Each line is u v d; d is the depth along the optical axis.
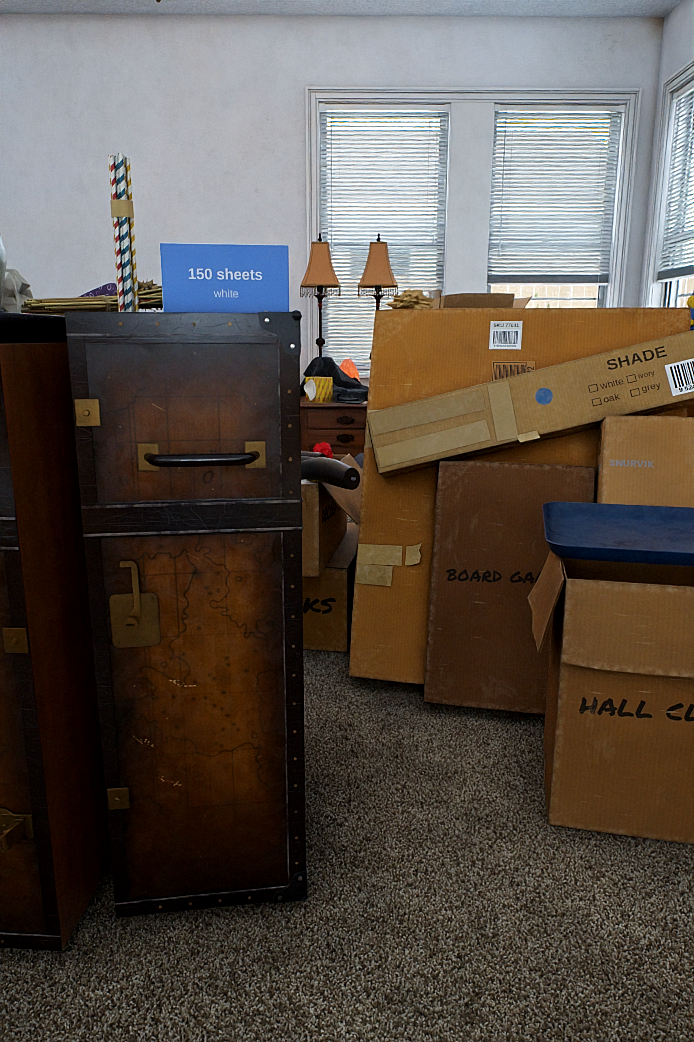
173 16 3.931
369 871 1.206
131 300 0.980
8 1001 0.969
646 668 1.178
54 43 3.957
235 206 4.156
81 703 1.065
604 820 1.291
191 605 0.980
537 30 3.959
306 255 4.221
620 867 1.221
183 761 1.032
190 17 3.933
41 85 4.004
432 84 4.017
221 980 1.001
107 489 0.929
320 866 1.215
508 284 4.279
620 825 1.287
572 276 4.275
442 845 1.277
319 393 3.567
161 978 1.004
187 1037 0.921
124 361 0.896
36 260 4.216
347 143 4.105
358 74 4.003
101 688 0.988
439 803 1.391
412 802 1.386
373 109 4.055
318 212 4.154
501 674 1.677
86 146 4.077
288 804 1.069
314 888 1.174
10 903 1.003
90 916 1.111
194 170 4.110
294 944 1.060
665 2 3.774
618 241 4.204
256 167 4.109
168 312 0.889
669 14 3.890
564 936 1.082
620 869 1.214
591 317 1.786
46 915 1.002
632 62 3.999
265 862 1.089
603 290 4.340
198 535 0.959
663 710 1.224
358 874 1.199
